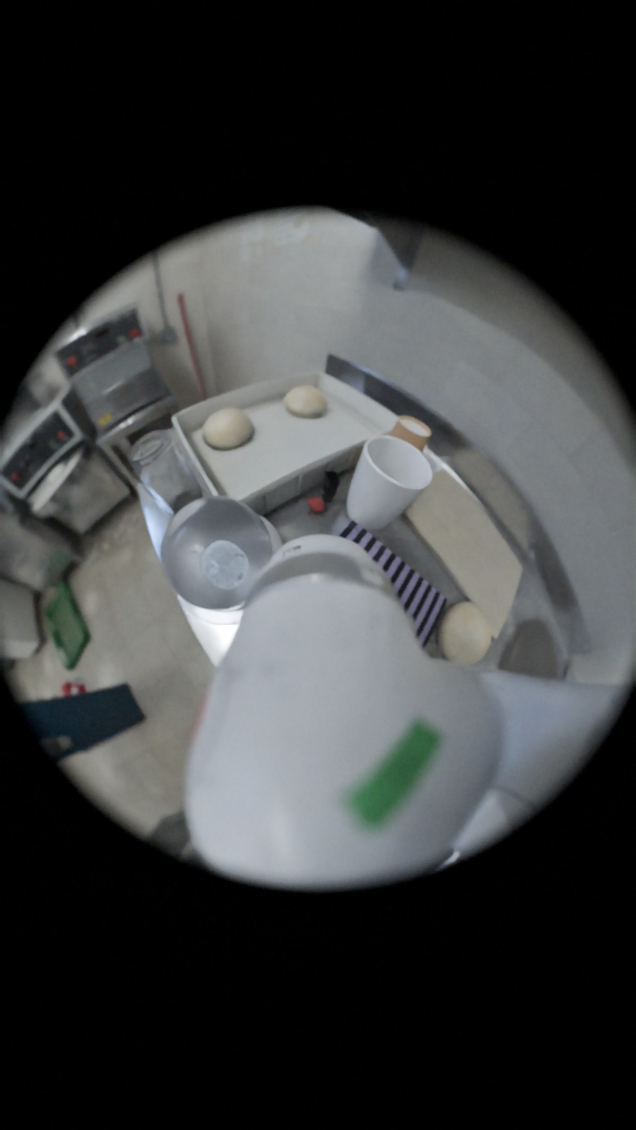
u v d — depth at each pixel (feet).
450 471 1.359
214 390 4.209
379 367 1.255
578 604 0.730
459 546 1.049
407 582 0.919
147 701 2.266
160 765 1.680
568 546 0.766
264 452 1.080
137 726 1.871
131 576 3.155
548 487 0.769
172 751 1.936
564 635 0.889
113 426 1.985
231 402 1.103
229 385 3.530
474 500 1.289
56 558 1.991
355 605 0.172
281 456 1.082
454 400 1.011
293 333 1.509
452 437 1.174
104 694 1.570
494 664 0.801
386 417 1.204
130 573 3.172
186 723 2.302
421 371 1.035
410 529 1.055
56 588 2.200
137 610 2.933
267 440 1.126
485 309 0.371
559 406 0.437
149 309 1.197
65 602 2.386
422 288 0.497
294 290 1.000
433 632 0.844
